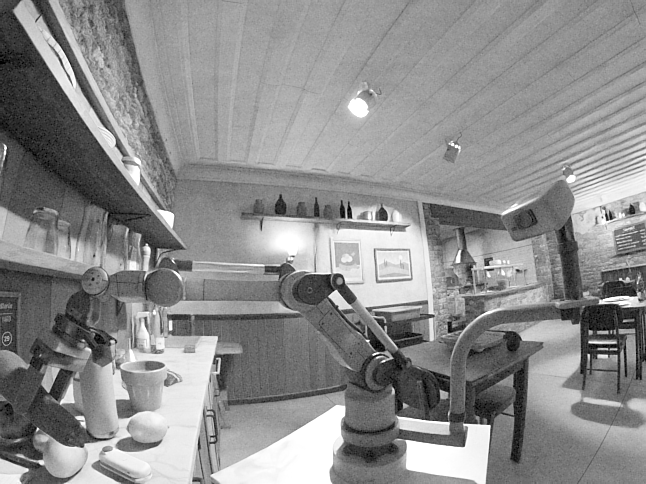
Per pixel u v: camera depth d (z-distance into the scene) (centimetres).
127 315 119.7
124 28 84.7
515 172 305.7
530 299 461.7
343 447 38.9
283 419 209.5
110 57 80.6
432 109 192.5
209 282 35.2
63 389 20.9
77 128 41.2
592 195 378.2
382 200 361.9
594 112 154.9
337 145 256.2
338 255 318.0
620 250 347.7
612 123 164.3
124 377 53.1
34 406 15.9
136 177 94.5
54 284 57.3
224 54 134.0
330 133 230.8
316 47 137.7
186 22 107.2
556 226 22.7
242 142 240.6
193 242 264.3
